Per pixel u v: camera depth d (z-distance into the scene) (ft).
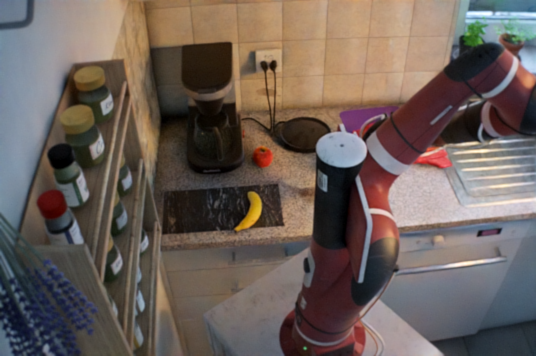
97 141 2.557
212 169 5.791
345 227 3.214
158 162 5.988
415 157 3.740
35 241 2.151
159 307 5.317
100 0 3.634
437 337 7.242
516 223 5.737
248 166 5.973
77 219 2.368
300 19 5.980
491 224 5.684
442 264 5.798
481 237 5.808
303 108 6.784
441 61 6.581
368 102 6.867
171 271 5.608
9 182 1.970
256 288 4.632
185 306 6.049
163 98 6.433
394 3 5.981
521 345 7.574
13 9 2.048
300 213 5.474
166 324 5.640
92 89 2.729
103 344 2.401
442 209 5.549
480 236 5.790
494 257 5.872
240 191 5.682
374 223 3.540
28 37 2.234
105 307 2.203
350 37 6.211
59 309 2.183
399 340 4.270
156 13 5.694
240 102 6.621
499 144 6.378
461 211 5.531
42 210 1.986
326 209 3.119
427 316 6.803
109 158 2.527
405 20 6.142
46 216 2.006
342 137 3.000
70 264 1.994
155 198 5.576
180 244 5.138
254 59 6.247
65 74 2.794
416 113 3.575
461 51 6.710
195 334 6.474
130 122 3.216
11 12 2.027
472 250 5.968
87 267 2.016
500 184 5.860
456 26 6.905
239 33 5.999
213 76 5.291
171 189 5.680
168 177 5.814
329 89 6.661
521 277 6.602
